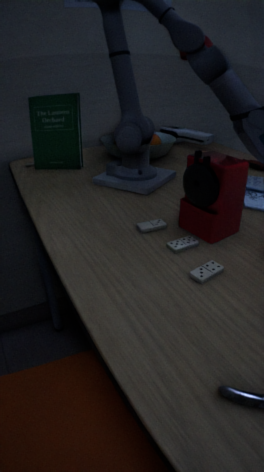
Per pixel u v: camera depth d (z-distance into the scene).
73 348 1.182
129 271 0.418
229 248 0.469
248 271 0.416
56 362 0.610
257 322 0.330
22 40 0.762
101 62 0.924
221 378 0.266
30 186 0.707
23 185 0.715
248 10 1.057
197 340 0.311
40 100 0.720
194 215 0.486
